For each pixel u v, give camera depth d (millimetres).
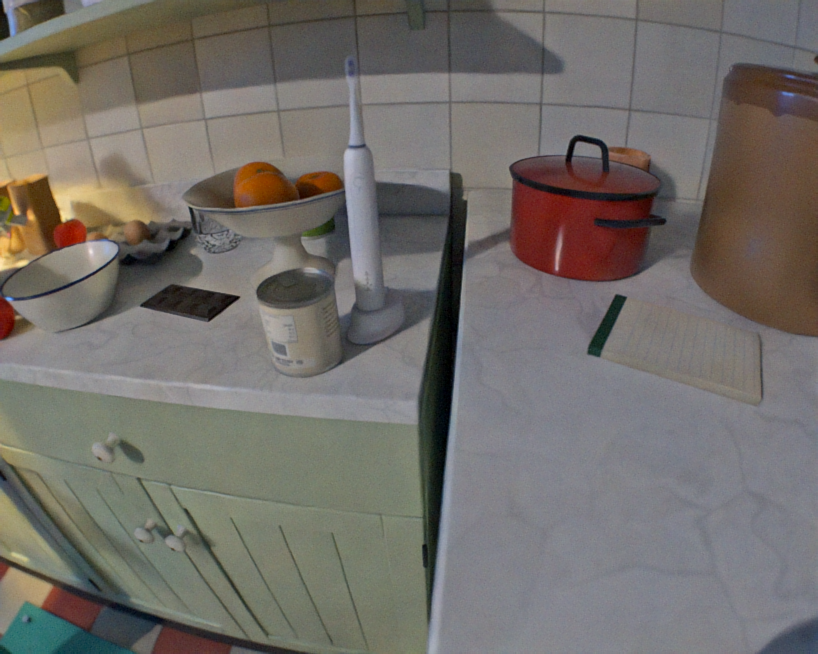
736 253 408
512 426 322
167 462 531
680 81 656
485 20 655
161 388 444
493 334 420
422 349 474
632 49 644
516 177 495
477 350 401
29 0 498
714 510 246
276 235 529
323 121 774
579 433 312
